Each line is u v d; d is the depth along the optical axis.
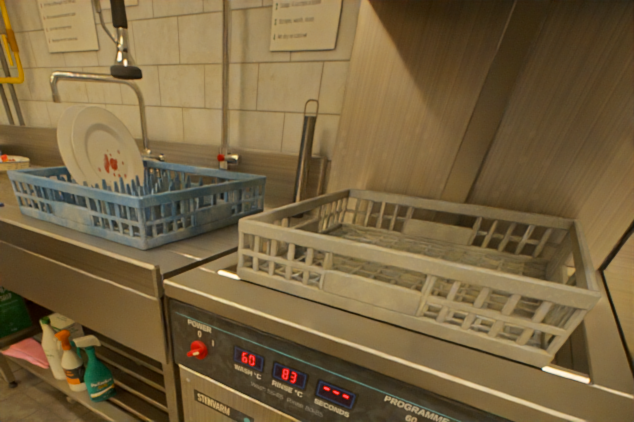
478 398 0.416
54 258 0.797
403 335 0.498
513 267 0.734
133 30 1.096
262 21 0.895
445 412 0.453
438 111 0.759
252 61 0.955
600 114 0.639
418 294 0.479
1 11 1.349
